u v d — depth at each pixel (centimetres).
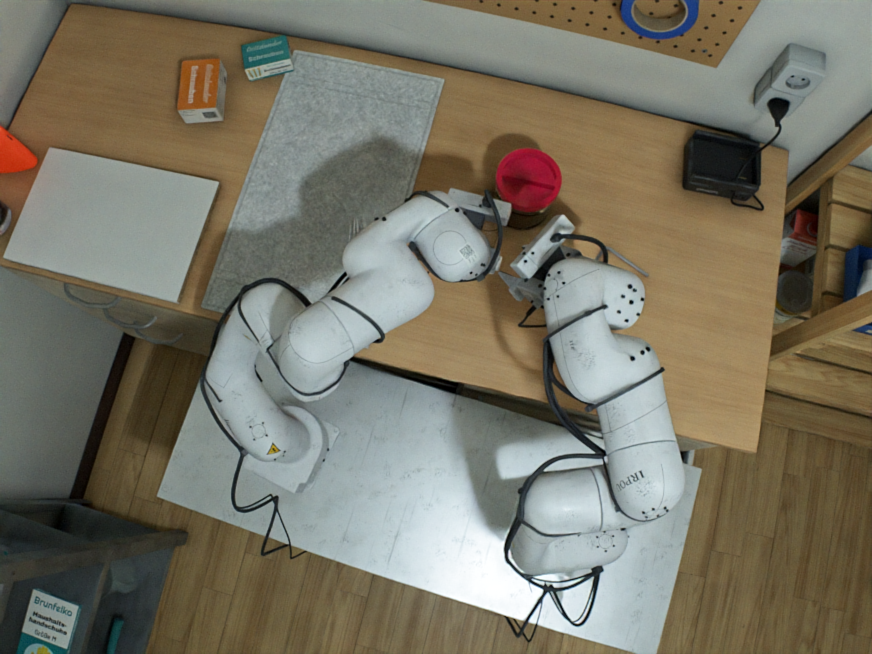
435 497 120.2
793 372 146.6
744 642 180.4
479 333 112.0
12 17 118.0
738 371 110.3
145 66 125.1
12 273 139.6
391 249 78.5
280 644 181.3
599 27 102.6
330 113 121.8
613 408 71.0
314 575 185.9
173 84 124.0
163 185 117.1
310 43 125.9
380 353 111.3
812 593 183.3
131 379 199.4
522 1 101.5
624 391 69.4
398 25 117.9
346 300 75.7
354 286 77.0
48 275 114.9
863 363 147.0
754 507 189.5
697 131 114.3
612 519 74.7
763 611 182.4
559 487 75.3
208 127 121.6
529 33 111.3
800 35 93.5
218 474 121.2
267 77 123.8
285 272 114.5
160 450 194.3
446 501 120.0
